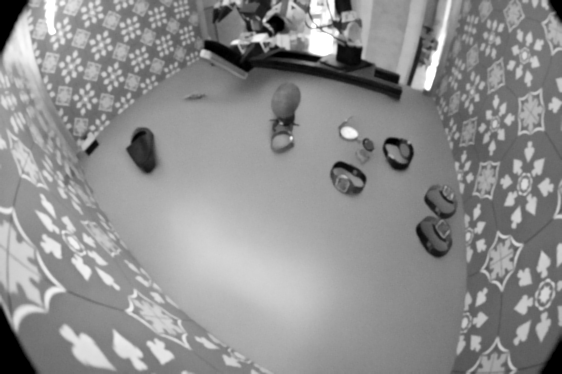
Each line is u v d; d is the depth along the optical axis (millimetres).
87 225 155
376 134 435
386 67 1090
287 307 220
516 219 127
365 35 993
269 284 240
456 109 396
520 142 134
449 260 235
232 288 235
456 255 237
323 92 568
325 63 613
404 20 788
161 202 324
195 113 519
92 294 69
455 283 208
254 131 445
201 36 876
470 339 123
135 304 118
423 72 3059
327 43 3823
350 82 610
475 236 225
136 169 383
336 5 473
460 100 371
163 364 70
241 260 261
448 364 126
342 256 262
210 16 1327
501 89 179
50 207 78
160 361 71
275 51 748
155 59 684
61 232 78
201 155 400
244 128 454
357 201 320
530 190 105
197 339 150
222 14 481
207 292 229
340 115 484
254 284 240
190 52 864
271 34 474
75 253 83
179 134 457
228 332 197
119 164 400
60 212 96
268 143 416
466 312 166
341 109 503
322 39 4132
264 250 271
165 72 776
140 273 209
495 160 206
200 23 810
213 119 489
